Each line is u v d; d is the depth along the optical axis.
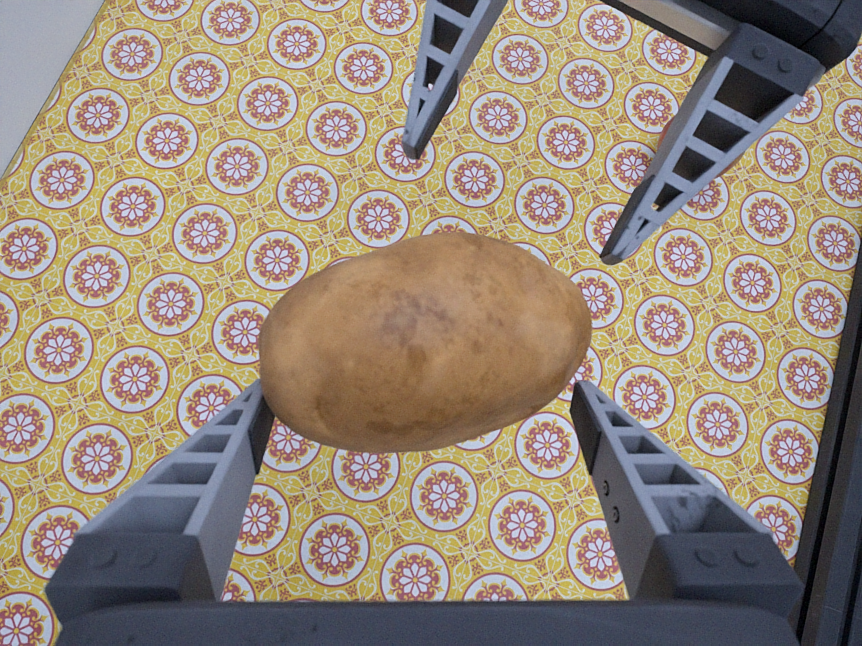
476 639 0.093
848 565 0.415
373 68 0.517
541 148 0.512
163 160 0.487
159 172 0.485
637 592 0.129
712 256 0.502
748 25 0.161
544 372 0.154
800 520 0.460
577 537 0.446
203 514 0.122
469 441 0.456
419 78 0.168
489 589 0.434
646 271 0.495
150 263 0.468
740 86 0.170
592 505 0.452
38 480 0.429
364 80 0.514
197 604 0.098
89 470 0.433
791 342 0.490
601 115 0.523
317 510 0.438
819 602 0.413
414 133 0.170
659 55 0.540
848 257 0.510
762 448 0.470
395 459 0.449
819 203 0.519
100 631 0.094
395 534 0.438
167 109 0.497
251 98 0.504
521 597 0.434
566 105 0.523
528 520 0.446
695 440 0.468
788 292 0.499
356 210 0.489
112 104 0.494
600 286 0.489
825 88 0.545
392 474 0.447
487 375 0.146
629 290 0.490
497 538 0.442
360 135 0.503
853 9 0.156
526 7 0.541
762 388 0.480
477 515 0.445
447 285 0.142
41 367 0.446
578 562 0.442
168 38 0.511
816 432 0.475
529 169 0.507
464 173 0.502
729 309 0.493
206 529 0.122
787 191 0.519
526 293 0.154
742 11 0.166
